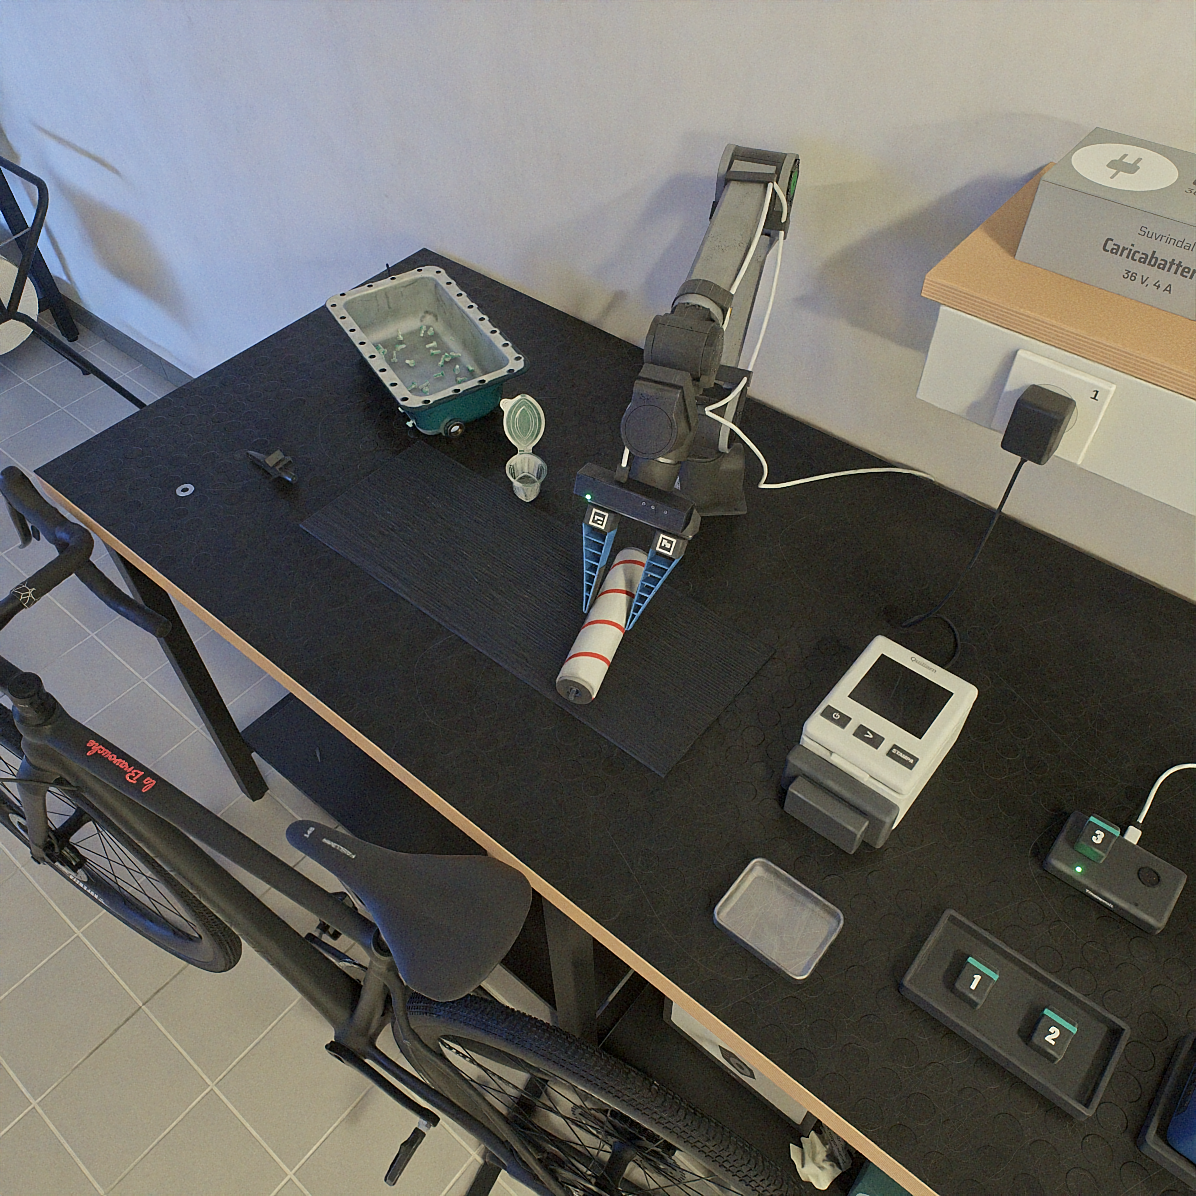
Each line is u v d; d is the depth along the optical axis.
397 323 1.563
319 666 1.139
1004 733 1.063
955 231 1.116
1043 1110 0.822
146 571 1.280
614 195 1.412
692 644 1.145
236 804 2.039
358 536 1.270
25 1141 1.635
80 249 2.842
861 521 1.276
